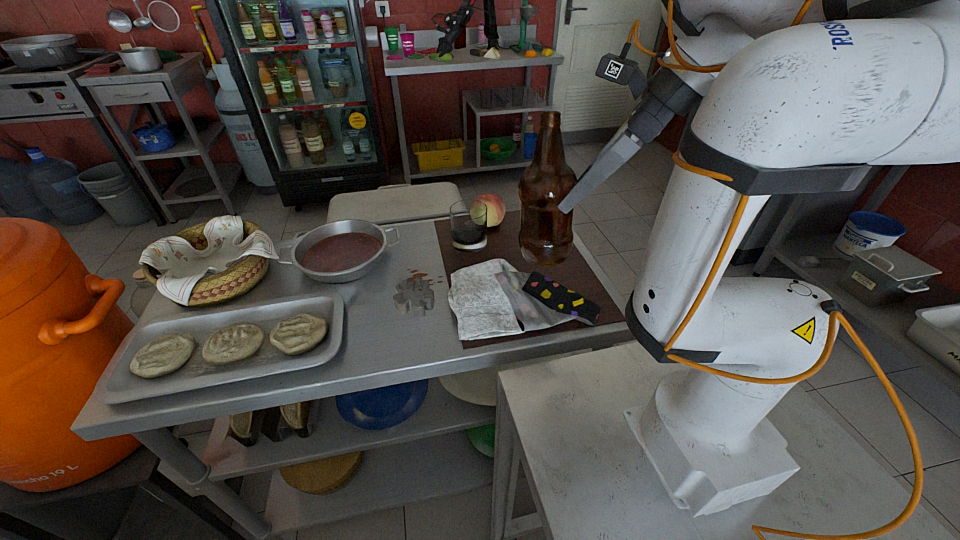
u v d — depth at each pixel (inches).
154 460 31.93
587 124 130.54
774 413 21.31
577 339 25.85
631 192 107.99
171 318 26.58
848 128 8.00
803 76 7.77
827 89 7.70
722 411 15.81
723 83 9.03
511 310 26.86
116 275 84.07
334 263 31.65
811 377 61.31
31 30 88.15
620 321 26.69
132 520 43.12
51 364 25.76
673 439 17.38
